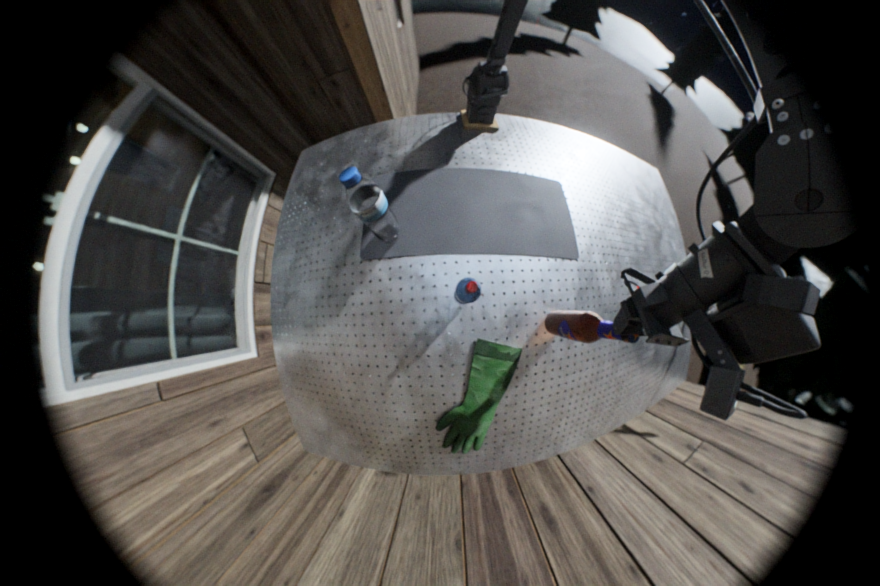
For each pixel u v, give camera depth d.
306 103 0.367
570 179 0.384
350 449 0.358
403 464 0.356
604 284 0.372
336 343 0.370
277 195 0.491
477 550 0.148
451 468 0.356
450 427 0.361
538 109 1.373
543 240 0.373
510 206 0.377
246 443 0.245
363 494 0.296
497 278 0.374
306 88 0.295
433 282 0.374
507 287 0.373
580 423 0.357
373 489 0.323
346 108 0.487
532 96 1.390
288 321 0.373
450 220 0.376
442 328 0.371
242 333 0.386
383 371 0.368
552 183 0.380
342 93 0.395
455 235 0.374
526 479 0.344
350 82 0.353
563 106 1.385
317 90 0.328
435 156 0.387
